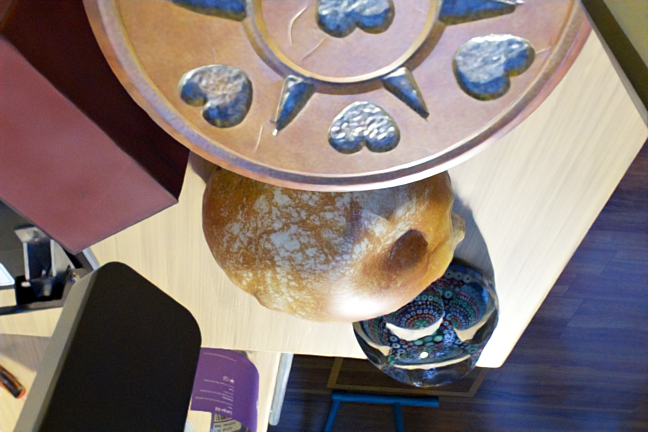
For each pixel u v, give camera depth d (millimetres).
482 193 289
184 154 233
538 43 143
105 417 89
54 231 228
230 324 356
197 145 162
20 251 298
